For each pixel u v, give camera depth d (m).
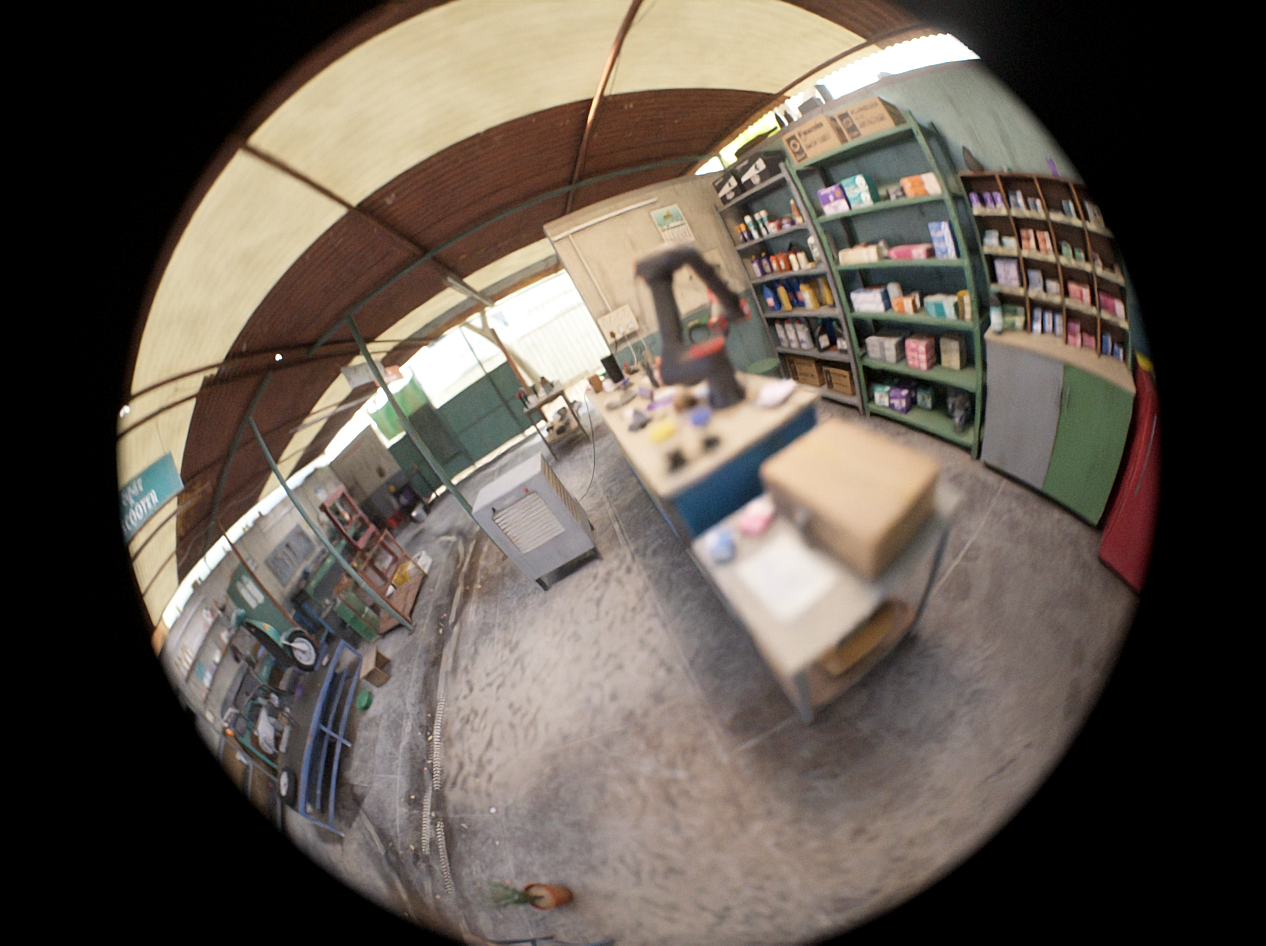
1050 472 0.603
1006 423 0.847
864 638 0.670
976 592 0.733
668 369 1.117
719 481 0.921
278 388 1.621
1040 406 0.601
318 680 1.386
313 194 0.487
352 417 4.996
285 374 1.609
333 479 5.084
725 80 0.885
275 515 3.050
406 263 1.802
